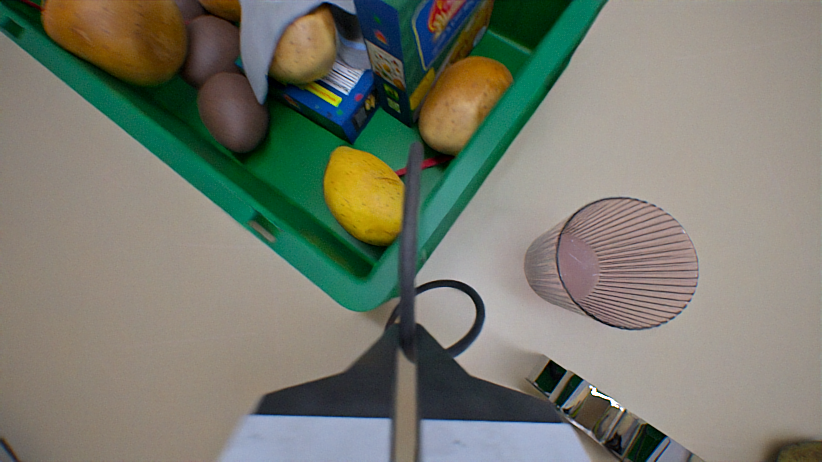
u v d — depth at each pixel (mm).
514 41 289
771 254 242
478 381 89
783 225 245
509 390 85
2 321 297
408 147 283
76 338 287
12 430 278
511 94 159
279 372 264
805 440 220
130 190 308
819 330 231
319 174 287
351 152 231
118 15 198
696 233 250
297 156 293
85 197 312
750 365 231
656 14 286
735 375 231
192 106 313
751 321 236
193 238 293
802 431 221
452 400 80
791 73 265
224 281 282
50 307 295
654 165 263
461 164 155
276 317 272
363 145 288
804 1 274
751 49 272
